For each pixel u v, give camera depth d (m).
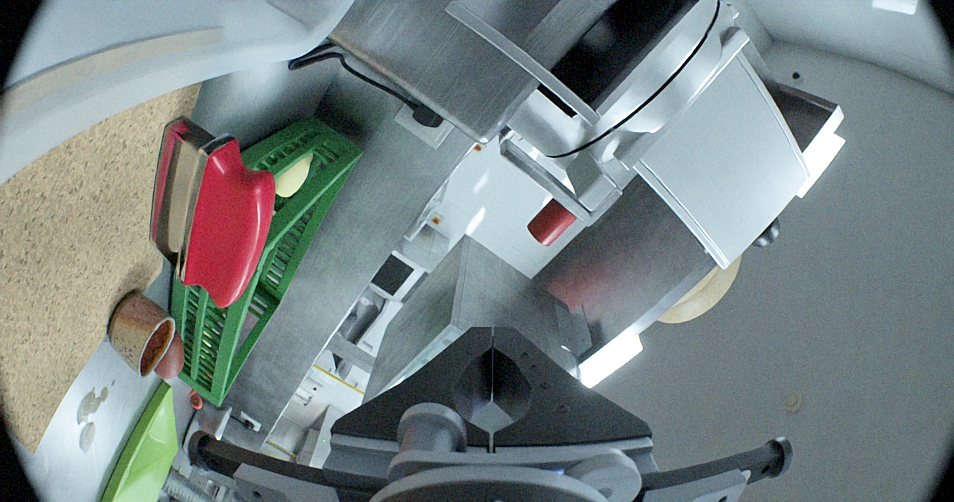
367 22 0.207
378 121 0.583
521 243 3.961
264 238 0.256
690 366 1.979
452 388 0.112
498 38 0.137
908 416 0.586
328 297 0.776
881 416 0.737
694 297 0.632
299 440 5.912
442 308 0.568
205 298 0.353
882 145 1.191
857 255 1.233
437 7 0.203
